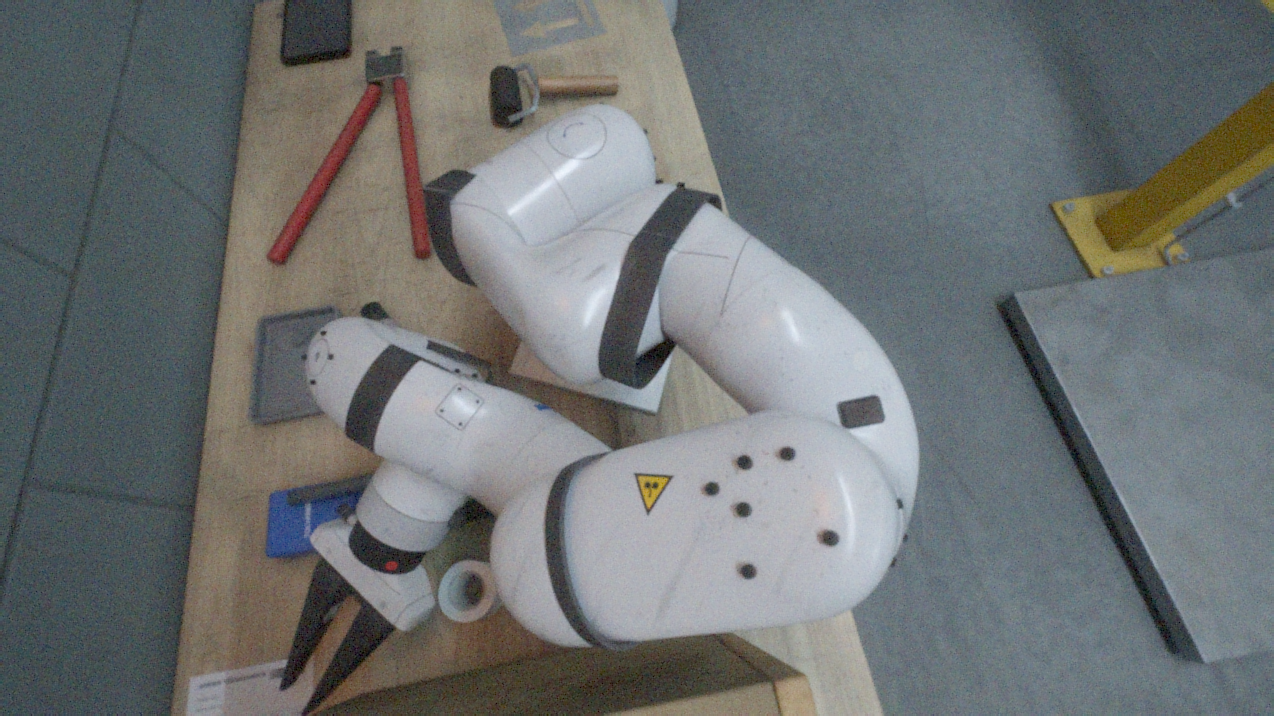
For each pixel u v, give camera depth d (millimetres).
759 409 314
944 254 1429
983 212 1475
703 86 1680
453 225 370
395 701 399
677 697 239
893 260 1426
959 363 1313
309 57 876
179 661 561
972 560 1146
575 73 861
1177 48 1682
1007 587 1124
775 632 554
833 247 1447
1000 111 1607
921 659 1080
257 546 602
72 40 571
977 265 1413
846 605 199
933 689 1060
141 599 537
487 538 598
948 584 1130
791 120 1618
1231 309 1270
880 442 300
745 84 1678
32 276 486
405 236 753
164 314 629
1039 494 1193
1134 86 1628
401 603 427
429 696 391
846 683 536
